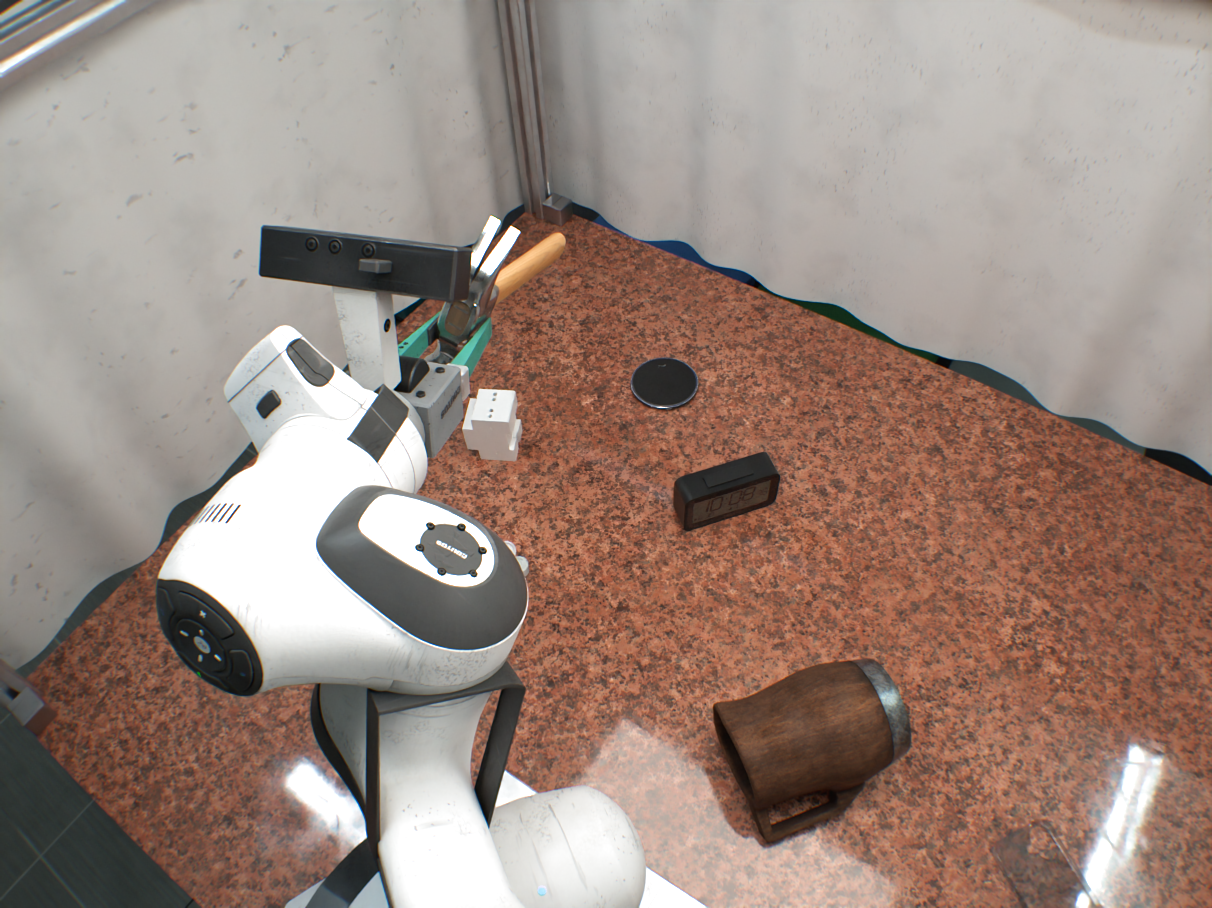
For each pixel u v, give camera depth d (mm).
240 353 1159
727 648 1042
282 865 903
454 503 1182
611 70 1278
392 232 1308
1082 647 1018
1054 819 899
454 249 476
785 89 1137
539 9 1296
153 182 934
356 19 1065
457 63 1252
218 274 1064
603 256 1473
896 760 950
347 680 422
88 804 1793
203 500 2282
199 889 887
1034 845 884
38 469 957
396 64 1161
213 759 976
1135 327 1084
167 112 903
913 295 1252
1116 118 925
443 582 418
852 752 847
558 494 1185
